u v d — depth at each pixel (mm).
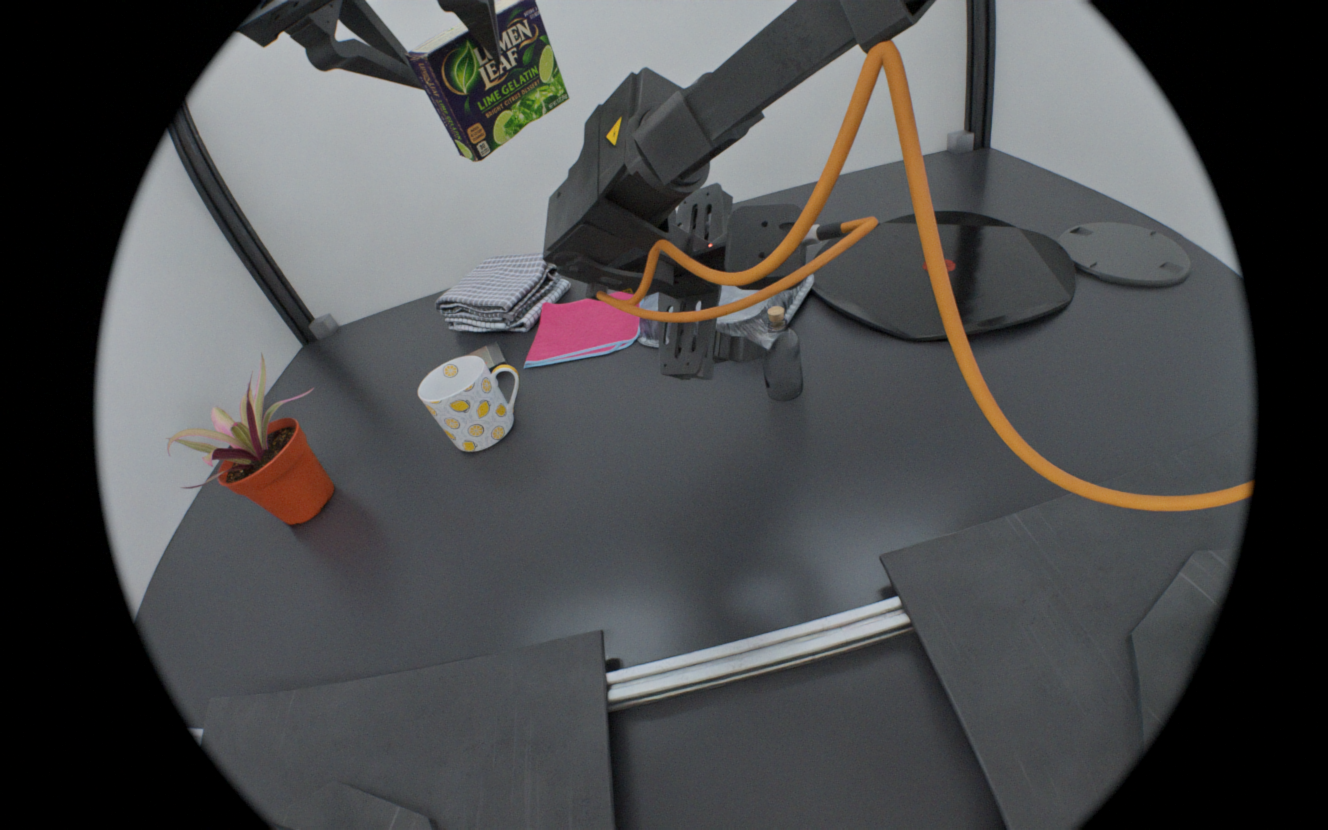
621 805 289
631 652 364
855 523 401
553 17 756
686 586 395
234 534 579
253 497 515
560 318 784
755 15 793
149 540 568
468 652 392
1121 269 548
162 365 658
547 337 747
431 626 418
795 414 510
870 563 372
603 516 468
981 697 264
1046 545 319
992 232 682
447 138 846
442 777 297
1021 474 395
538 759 296
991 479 399
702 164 228
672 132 204
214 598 500
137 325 617
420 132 831
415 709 336
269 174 821
